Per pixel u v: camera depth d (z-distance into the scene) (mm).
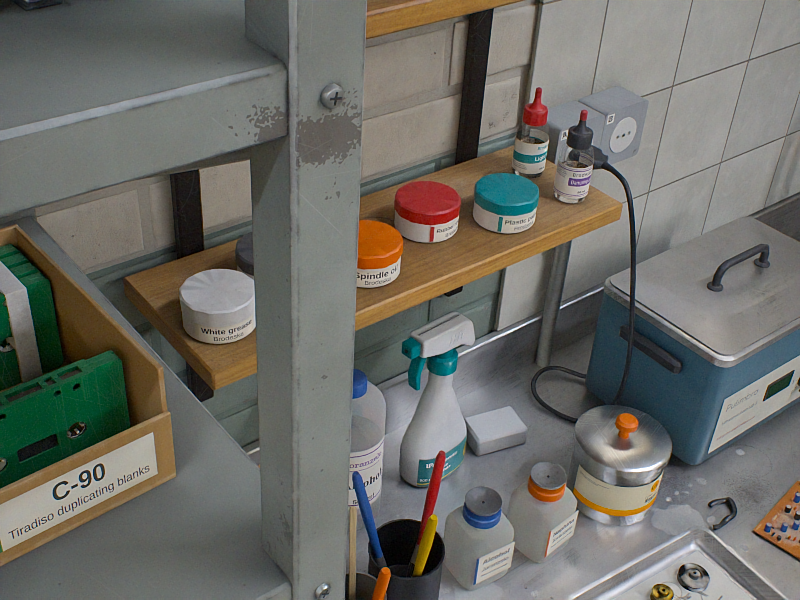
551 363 1392
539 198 1048
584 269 1372
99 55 350
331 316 427
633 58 1209
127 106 324
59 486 510
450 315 1112
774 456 1271
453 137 1099
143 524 537
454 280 937
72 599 497
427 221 953
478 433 1237
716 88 1351
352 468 1080
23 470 533
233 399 1090
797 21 1391
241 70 347
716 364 1143
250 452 1124
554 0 1076
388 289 906
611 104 1175
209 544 528
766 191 1580
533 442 1267
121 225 894
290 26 345
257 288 432
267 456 483
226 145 354
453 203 964
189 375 1017
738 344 1154
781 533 1164
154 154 338
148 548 524
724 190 1499
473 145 1102
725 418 1207
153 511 544
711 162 1437
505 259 969
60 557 517
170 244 941
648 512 1176
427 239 965
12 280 588
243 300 825
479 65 1047
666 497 1205
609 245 1380
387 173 1069
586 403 1331
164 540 529
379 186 1068
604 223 1044
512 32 1074
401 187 983
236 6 393
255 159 395
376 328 1180
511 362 1360
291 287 407
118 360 539
